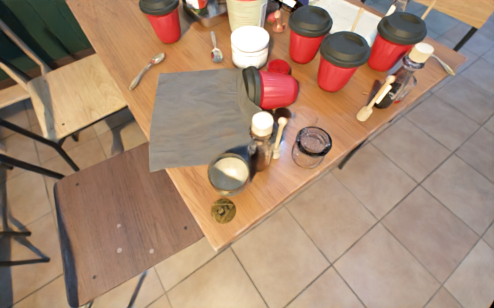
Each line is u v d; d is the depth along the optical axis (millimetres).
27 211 1110
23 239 1043
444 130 1306
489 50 1672
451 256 970
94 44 578
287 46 558
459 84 1492
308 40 450
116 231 620
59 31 1456
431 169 1182
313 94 474
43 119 829
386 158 1221
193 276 953
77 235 617
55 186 692
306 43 458
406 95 468
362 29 588
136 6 669
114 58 548
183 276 954
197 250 1005
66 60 1599
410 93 471
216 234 335
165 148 412
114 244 603
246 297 911
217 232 336
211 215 349
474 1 733
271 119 273
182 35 590
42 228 1067
